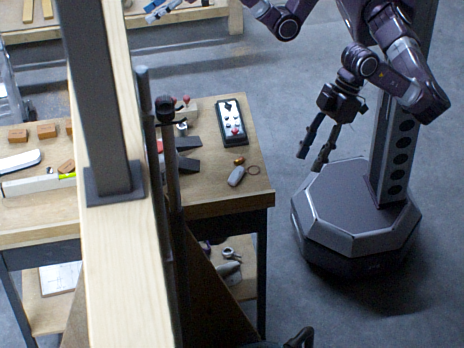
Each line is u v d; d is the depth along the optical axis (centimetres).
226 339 310.9
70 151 280.8
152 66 432.1
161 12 269.0
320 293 343.1
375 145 327.2
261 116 407.8
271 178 382.6
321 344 328.2
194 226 270.8
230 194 267.7
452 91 416.3
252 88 420.3
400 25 239.9
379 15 246.8
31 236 256.1
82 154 121.9
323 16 455.0
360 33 260.0
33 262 269.5
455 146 393.0
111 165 111.6
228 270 310.9
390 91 210.4
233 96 296.0
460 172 382.8
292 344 276.6
